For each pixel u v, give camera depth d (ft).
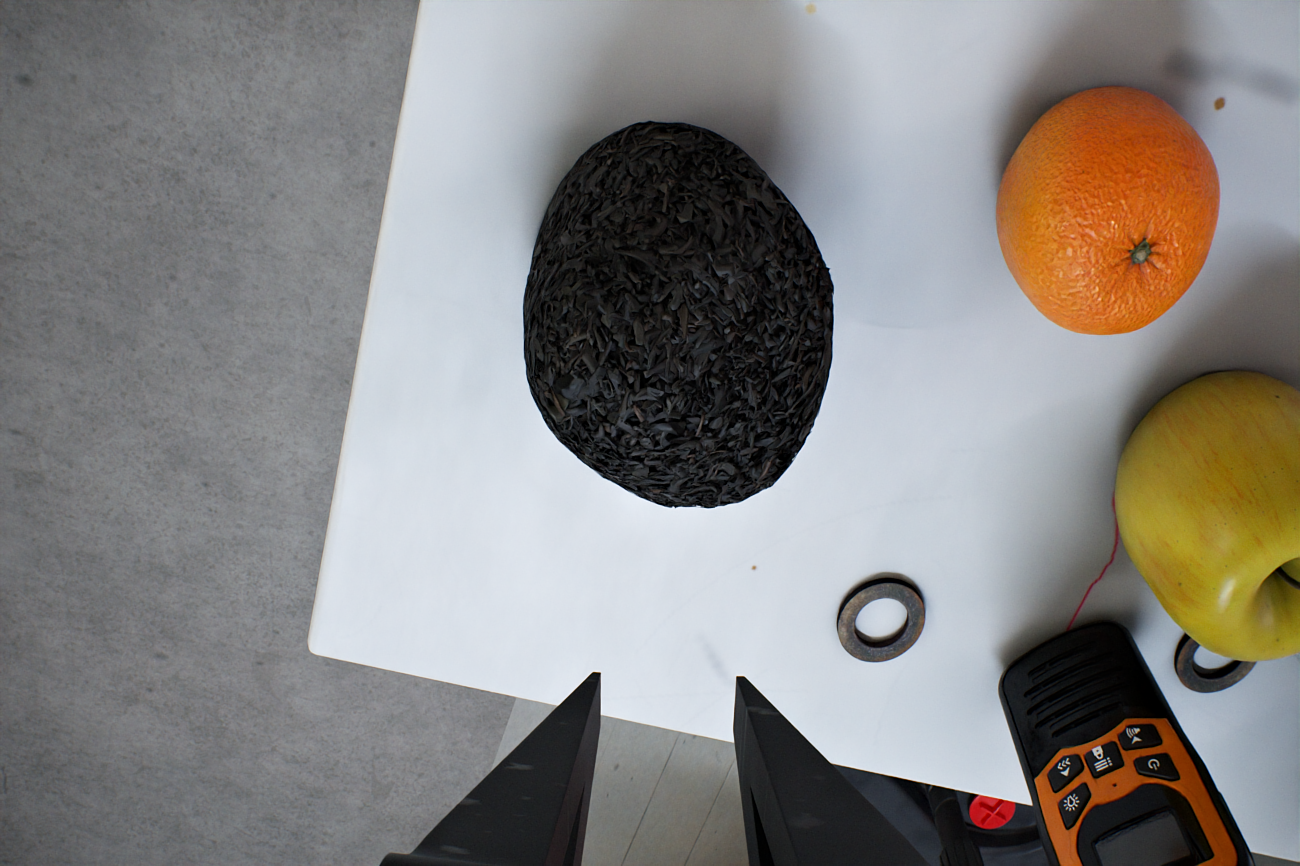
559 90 1.193
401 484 1.401
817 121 1.225
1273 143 1.268
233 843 5.193
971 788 1.705
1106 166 1.119
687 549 1.472
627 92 1.198
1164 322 1.363
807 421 1.145
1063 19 1.192
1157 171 1.118
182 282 3.947
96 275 3.916
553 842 0.579
